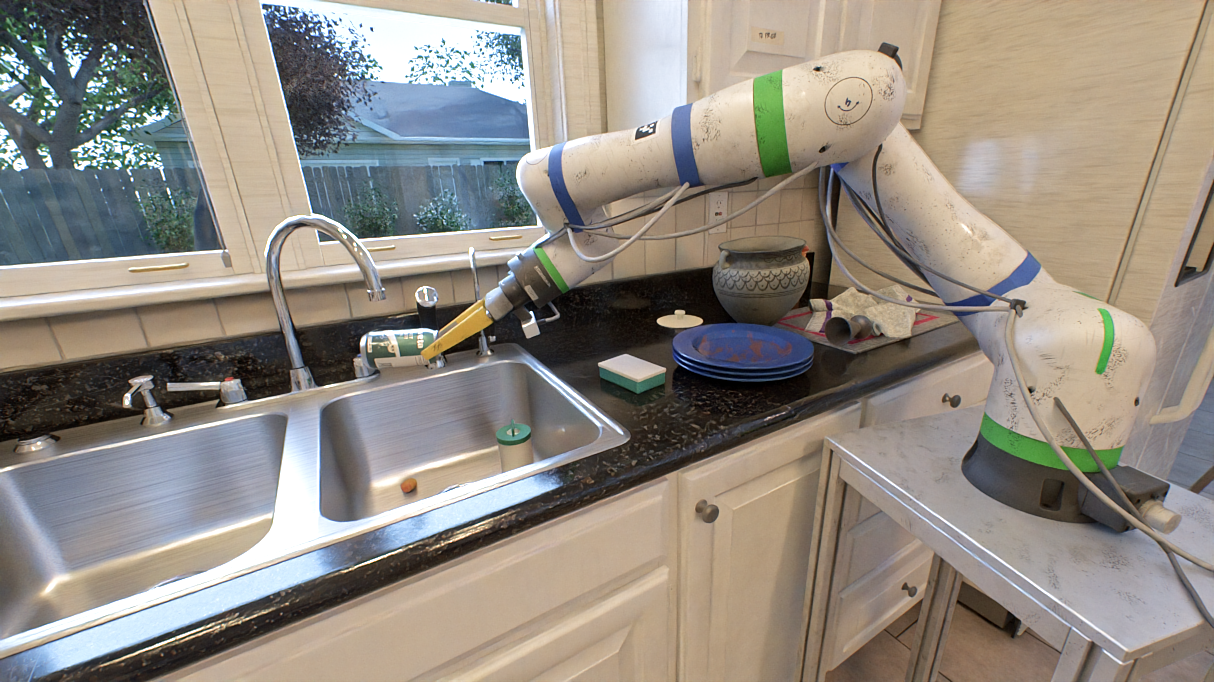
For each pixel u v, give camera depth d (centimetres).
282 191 89.8
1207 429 238.1
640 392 82.7
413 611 52.3
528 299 85.1
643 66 97.9
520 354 103.4
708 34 85.7
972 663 129.5
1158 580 49.2
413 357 82.1
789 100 55.9
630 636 73.5
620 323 124.4
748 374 80.2
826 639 89.5
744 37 89.7
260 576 46.4
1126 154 96.9
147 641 40.2
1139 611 45.9
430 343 82.5
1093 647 45.4
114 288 81.8
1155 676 125.1
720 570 80.9
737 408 76.5
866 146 57.0
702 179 65.5
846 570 105.9
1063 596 47.7
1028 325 57.5
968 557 56.1
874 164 65.3
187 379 85.0
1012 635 133.8
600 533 63.6
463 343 108.7
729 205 139.6
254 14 82.5
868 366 91.2
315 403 83.0
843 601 108.1
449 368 96.9
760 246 117.9
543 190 72.9
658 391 83.6
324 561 47.9
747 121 58.1
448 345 81.5
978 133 117.3
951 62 119.2
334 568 47.0
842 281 156.8
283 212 91.1
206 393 86.9
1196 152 89.4
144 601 43.6
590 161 68.6
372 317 99.4
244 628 42.5
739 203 141.4
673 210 130.0
